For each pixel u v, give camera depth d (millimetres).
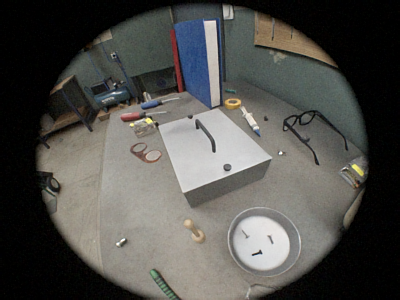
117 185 340
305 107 466
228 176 243
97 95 2093
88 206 1214
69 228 1063
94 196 1287
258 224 247
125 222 274
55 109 2137
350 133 350
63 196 1312
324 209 247
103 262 220
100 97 2127
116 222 275
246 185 304
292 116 377
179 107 580
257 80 632
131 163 388
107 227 268
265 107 515
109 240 250
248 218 255
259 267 199
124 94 2224
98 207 1201
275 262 201
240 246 225
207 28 341
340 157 324
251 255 213
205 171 250
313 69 377
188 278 200
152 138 455
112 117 594
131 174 361
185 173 252
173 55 1544
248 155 265
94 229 1059
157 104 603
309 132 399
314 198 265
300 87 450
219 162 261
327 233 216
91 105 2394
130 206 298
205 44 366
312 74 389
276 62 492
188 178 244
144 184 335
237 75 755
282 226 235
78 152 1799
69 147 1913
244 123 459
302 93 453
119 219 279
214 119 360
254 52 567
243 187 303
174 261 220
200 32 355
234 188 291
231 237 232
